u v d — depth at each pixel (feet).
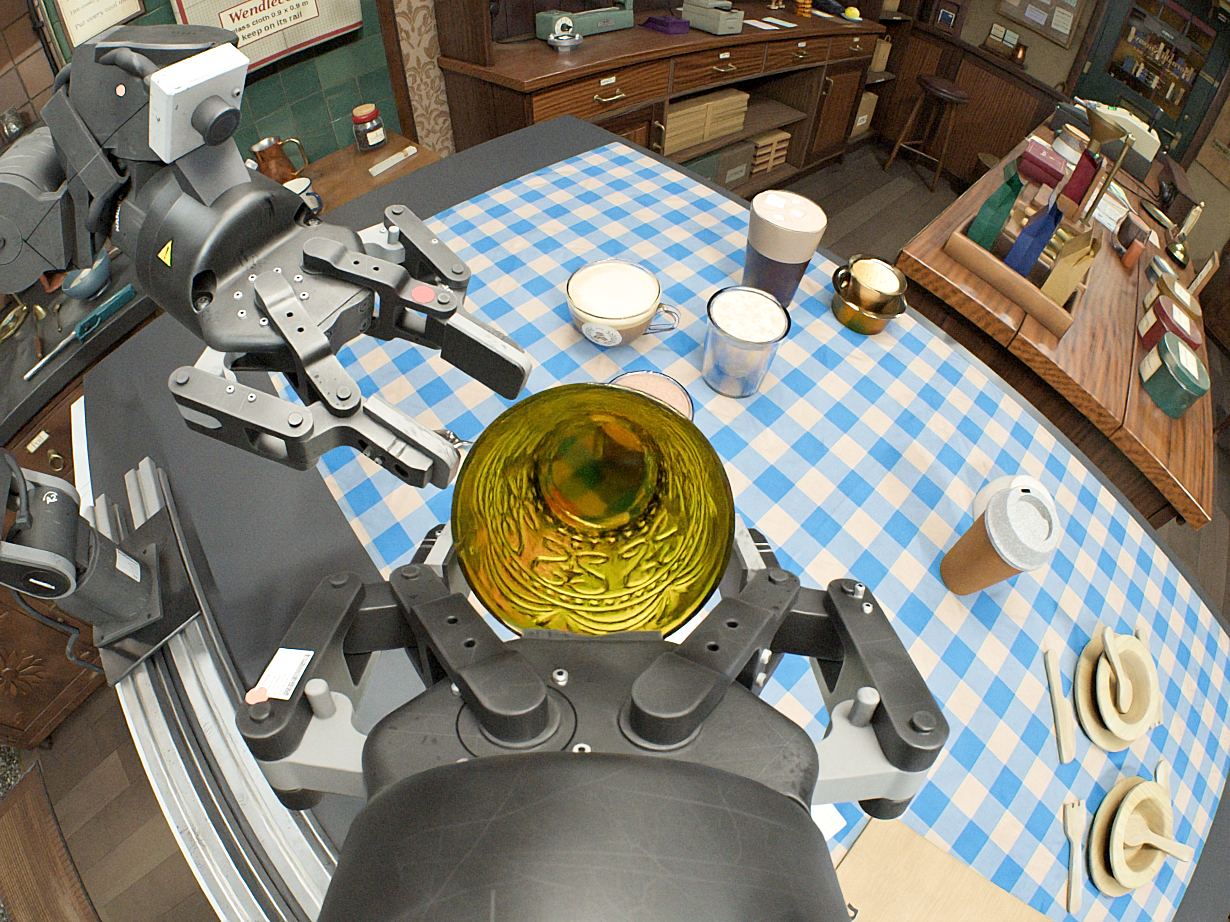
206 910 2.688
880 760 0.279
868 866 1.050
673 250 2.299
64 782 2.969
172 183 0.502
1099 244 1.754
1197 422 1.882
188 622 1.221
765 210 1.784
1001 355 2.305
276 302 0.549
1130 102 6.813
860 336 2.054
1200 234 7.007
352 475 1.662
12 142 1.630
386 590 0.437
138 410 1.803
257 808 0.992
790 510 1.629
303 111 3.644
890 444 1.771
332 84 3.654
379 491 1.634
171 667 1.271
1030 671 1.320
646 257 2.265
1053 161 3.071
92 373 1.932
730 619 0.363
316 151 4.017
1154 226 3.283
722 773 0.185
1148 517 1.946
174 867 2.841
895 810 0.279
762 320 1.656
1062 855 0.977
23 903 1.965
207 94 0.414
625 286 1.837
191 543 1.502
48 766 3.003
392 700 1.299
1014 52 7.979
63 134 0.376
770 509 1.630
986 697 1.290
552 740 0.283
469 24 3.587
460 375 1.889
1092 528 1.588
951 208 2.677
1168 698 1.190
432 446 0.566
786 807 0.182
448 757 0.265
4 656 2.366
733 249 2.322
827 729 0.323
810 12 5.754
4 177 0.342
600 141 2.901
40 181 0.402
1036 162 3.065
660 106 4.888
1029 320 2.156
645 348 1.971
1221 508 4.963
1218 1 3.114
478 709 0.284
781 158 7.671
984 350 2.374
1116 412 1.868
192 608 1.238
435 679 0.379
